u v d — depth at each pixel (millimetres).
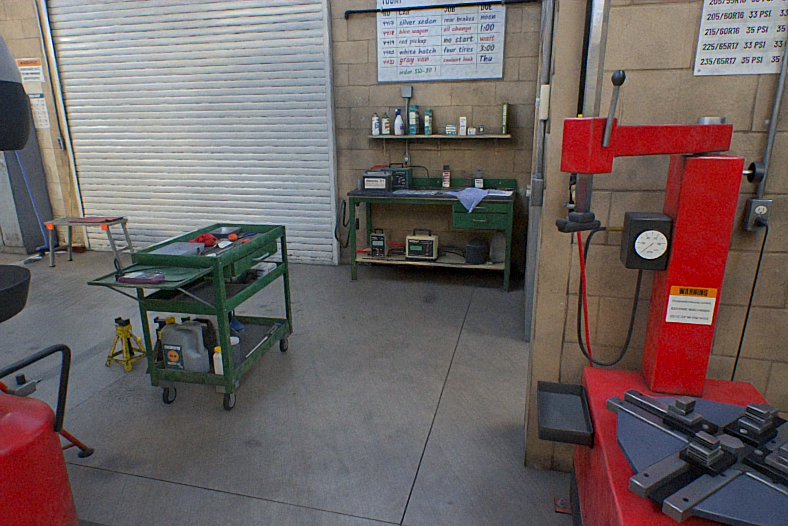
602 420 1529
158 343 3076
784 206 1694
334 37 4831
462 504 1988
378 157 5042
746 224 1709
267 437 2427
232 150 5351
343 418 2578
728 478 1141
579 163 1283
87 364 3192
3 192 5765
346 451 2317
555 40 1728
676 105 1692
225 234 2985
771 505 1071
